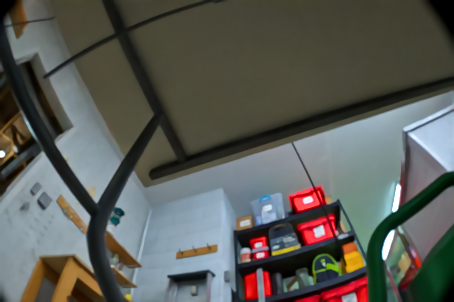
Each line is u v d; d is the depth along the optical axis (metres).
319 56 0.481
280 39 0.465
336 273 1.699
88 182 2.061
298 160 2.719
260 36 0.463
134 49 0.465
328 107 0.549
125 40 0.440
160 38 0.464
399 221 0.203
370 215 3.284
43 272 1.137
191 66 0.502
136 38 0.461
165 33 0.458
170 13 0.250
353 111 0.522
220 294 1.717
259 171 2.803
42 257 1.166
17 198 1.179
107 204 0.268
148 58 0.488
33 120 0.181
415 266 0.880
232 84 0.525
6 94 2.141
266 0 0.417
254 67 0.503
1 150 2.823
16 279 0.913
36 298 1.001
